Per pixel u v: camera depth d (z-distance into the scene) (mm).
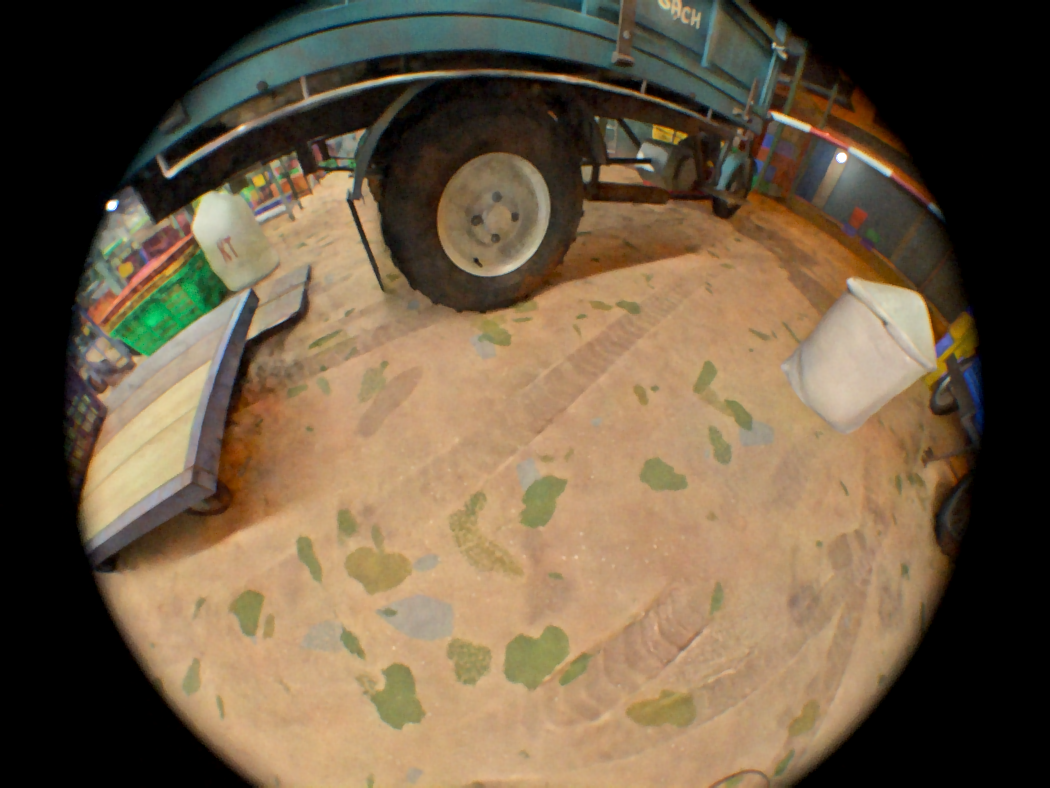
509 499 498
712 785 160
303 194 2430
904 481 443
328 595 377
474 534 460
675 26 230
